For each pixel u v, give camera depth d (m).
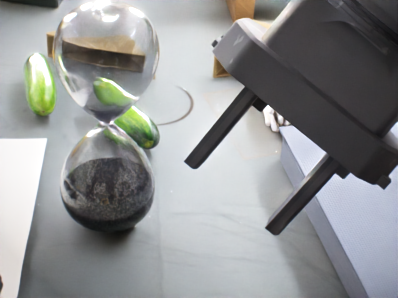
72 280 0.599
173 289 0.600
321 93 0.436
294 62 0.438
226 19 0.968
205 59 0.888
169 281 0.607
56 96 0.774
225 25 0.955
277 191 0.708
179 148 0.751
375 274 0.574
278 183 0.717
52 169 0.711
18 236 0.629
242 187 0.709
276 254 0.640
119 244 0.637
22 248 0.616
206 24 0.955
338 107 0.435
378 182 0.447
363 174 0.437
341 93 0.435
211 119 0.794
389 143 0.441
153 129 0.731
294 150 0.697
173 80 0.848
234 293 0.601
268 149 0.759
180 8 0.984
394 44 0.423
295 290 0.607
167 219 0.667
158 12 0.972
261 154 0.751
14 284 0.582
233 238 0.653
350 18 0.426
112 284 0.599
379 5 0.409
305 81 0.437
